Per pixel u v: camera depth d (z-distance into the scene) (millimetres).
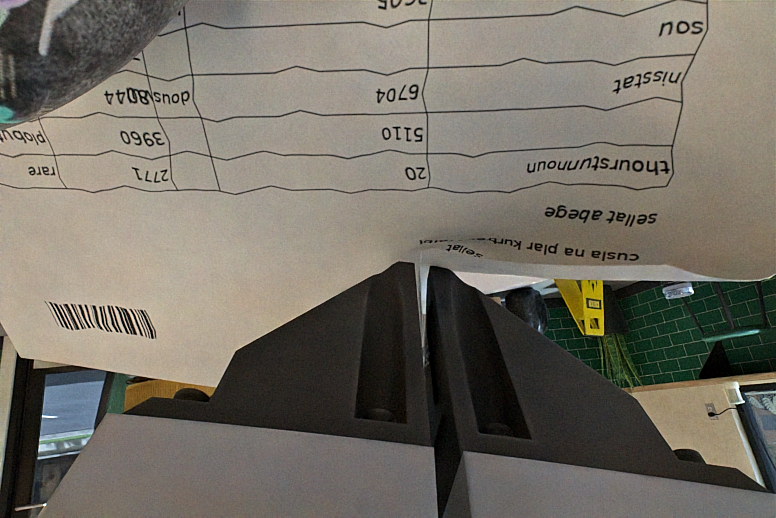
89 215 131
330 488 59
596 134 110
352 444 64
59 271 144
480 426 82
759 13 97
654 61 103
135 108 113
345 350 85
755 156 101
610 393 83
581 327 2680
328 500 57
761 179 100
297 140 110
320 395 74
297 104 106
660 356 4271
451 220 119
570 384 84
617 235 113
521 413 76
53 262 143
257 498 57
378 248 129
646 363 4415
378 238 126
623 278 84
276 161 113
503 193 115
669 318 4168
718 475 70
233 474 59
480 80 105
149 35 82
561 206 118
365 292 105
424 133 108
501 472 63
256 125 109
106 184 124
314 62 103
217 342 143
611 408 80
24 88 69
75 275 143
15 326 163
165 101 110
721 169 104
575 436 73
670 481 65
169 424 63
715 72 102
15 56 67
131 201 125
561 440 71
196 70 106
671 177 108
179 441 62
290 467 60
